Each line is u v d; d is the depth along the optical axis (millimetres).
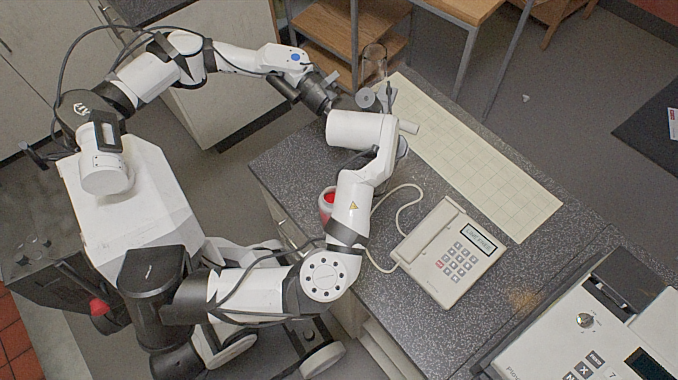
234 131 2343
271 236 2133
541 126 2385
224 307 668
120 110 930
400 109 1316
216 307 656
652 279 832
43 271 693
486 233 1020
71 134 834
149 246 742
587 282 857
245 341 1578
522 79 2563
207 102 2074
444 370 945
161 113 2572
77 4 2036
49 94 2240
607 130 2349
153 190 768
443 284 1008
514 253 1071
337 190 728
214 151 2412
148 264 683
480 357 955
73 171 785
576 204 1129
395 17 2190
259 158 1254
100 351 1898
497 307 1007
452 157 1219
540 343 823
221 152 2394
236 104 2211
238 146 2421
